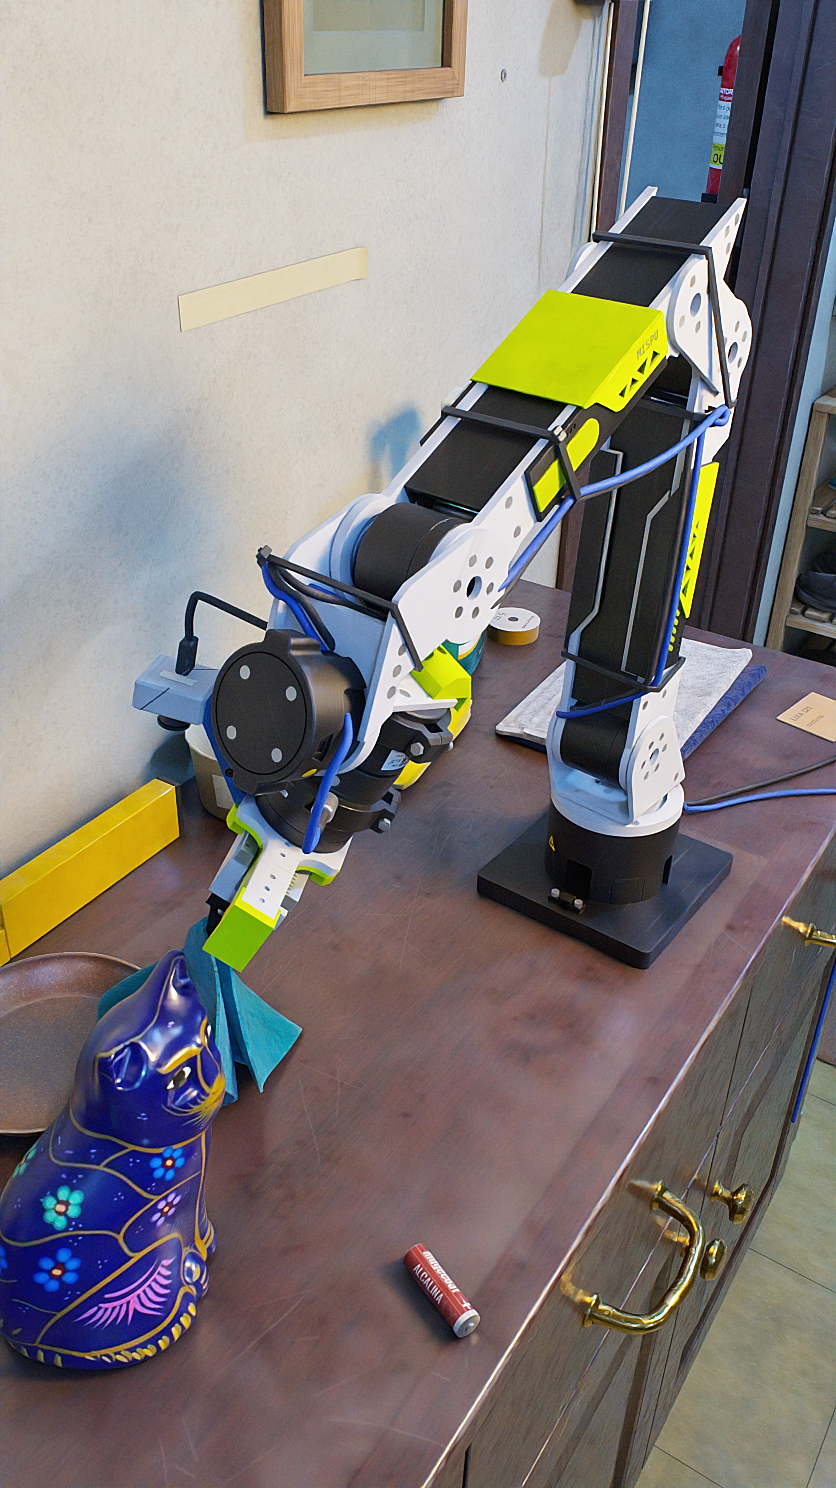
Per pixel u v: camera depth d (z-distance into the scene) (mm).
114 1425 562
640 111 2987
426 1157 695
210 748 1000
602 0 1204
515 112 1134
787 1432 1370
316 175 928
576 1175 687
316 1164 689
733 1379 1420
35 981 789
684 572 745
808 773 1051
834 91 1900
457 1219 661
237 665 537
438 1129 712
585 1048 770
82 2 710
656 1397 1146
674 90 2924
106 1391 575
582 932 852
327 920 868
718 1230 1170
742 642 1261
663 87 2935
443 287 1123
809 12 1862
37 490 793
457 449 596
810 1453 1351
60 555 828
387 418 1111
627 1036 780
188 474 910
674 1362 1181
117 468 847
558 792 860
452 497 577
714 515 2312
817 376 2287
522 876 892
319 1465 549
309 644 528
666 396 714
